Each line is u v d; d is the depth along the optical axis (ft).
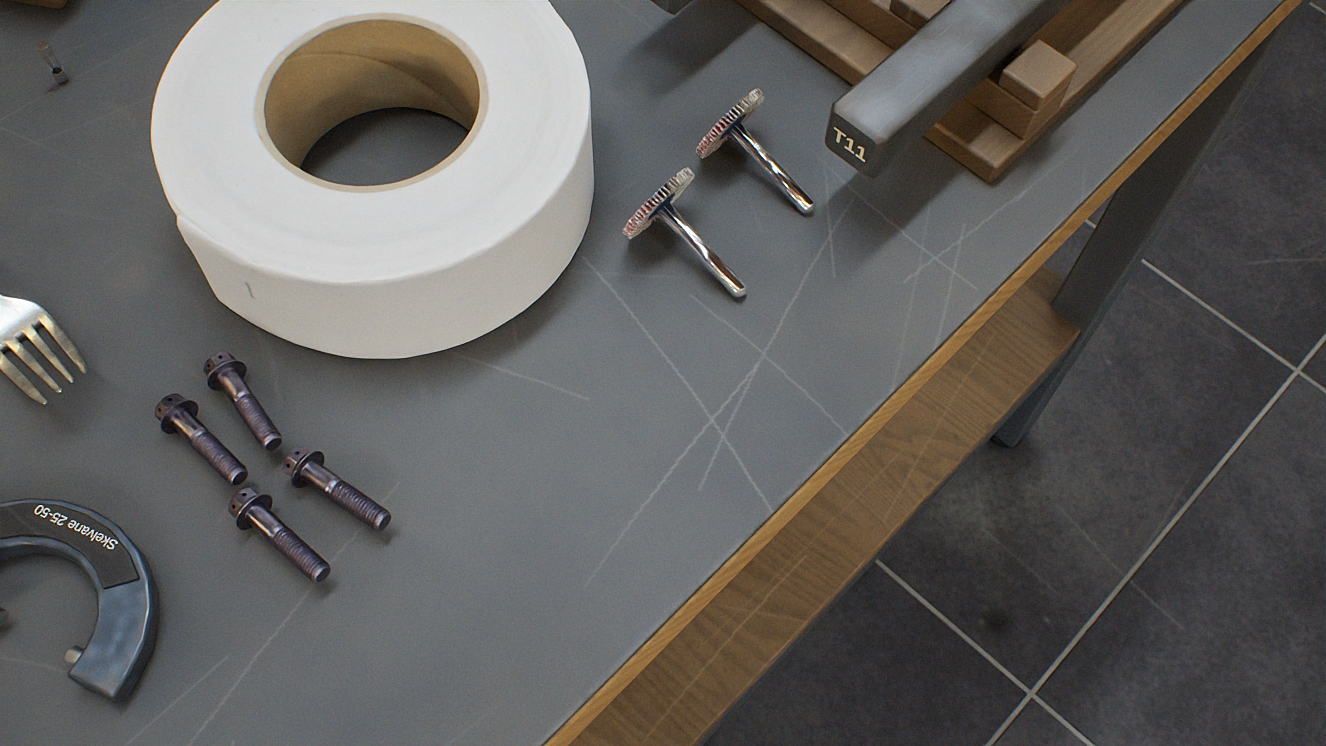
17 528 1.359
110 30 1.743
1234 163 5.005
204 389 1.490
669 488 1.449
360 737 1.308
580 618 1.375
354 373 1.506
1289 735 3.958
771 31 1.776
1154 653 4.068
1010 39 1.581
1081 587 4.165
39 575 1.378
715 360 1.529
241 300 1.470
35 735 1.299
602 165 1.659
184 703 1.319
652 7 1.791
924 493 3.384
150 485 1.431
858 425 1.494
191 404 1.444
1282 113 5.132
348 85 1.618
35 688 1.321
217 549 1.398
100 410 1.473
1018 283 1.671
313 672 1.338
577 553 1.409
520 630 1.366
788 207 1.637
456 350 1.524
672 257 1.596
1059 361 3.747
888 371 1.529
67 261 1.566
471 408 1.489
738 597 3.235
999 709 3.970
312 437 1.465
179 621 1.359
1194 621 4.122
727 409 1.498
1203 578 4.192
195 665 1.338
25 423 1.462
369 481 1.442
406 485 1.441
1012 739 3.928
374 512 1.377
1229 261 4.786
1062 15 1.754
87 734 1.301
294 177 1.418
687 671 3.142
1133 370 4.553
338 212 1.398
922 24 1.639
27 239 1.580
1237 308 4.689
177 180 1.412
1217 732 3.956
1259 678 4.040
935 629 4.085
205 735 1.304
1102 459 4.385
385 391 1.496
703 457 1.468
